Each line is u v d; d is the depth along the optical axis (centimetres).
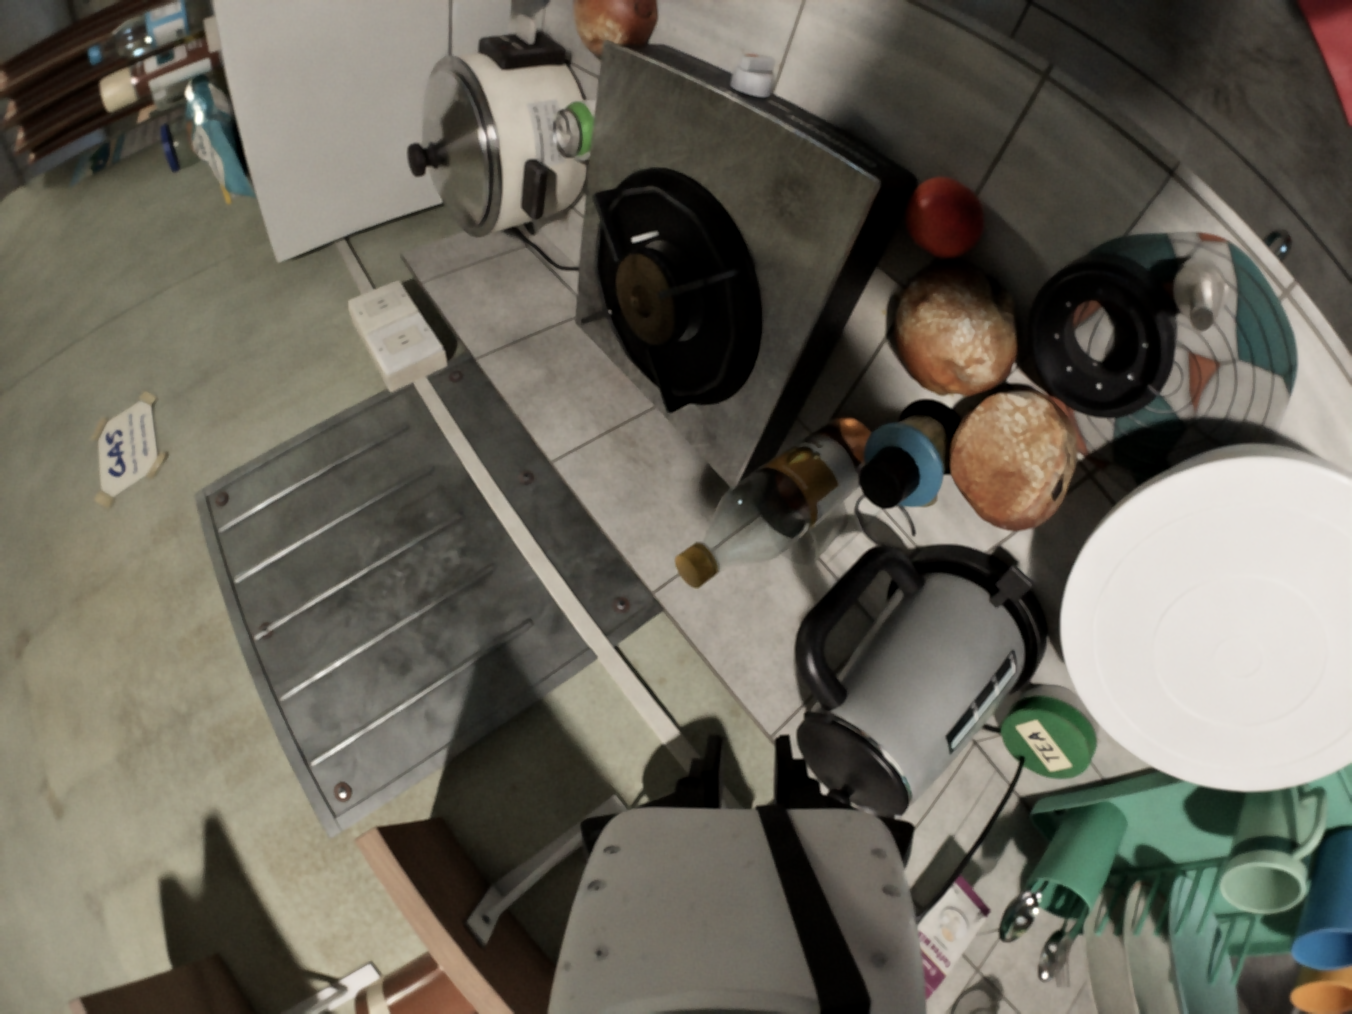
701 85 34.2
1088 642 31.6
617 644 55.1
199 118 48.2
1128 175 22.3
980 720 39.1
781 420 51.4
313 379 64.1
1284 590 18.2
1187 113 51.1
